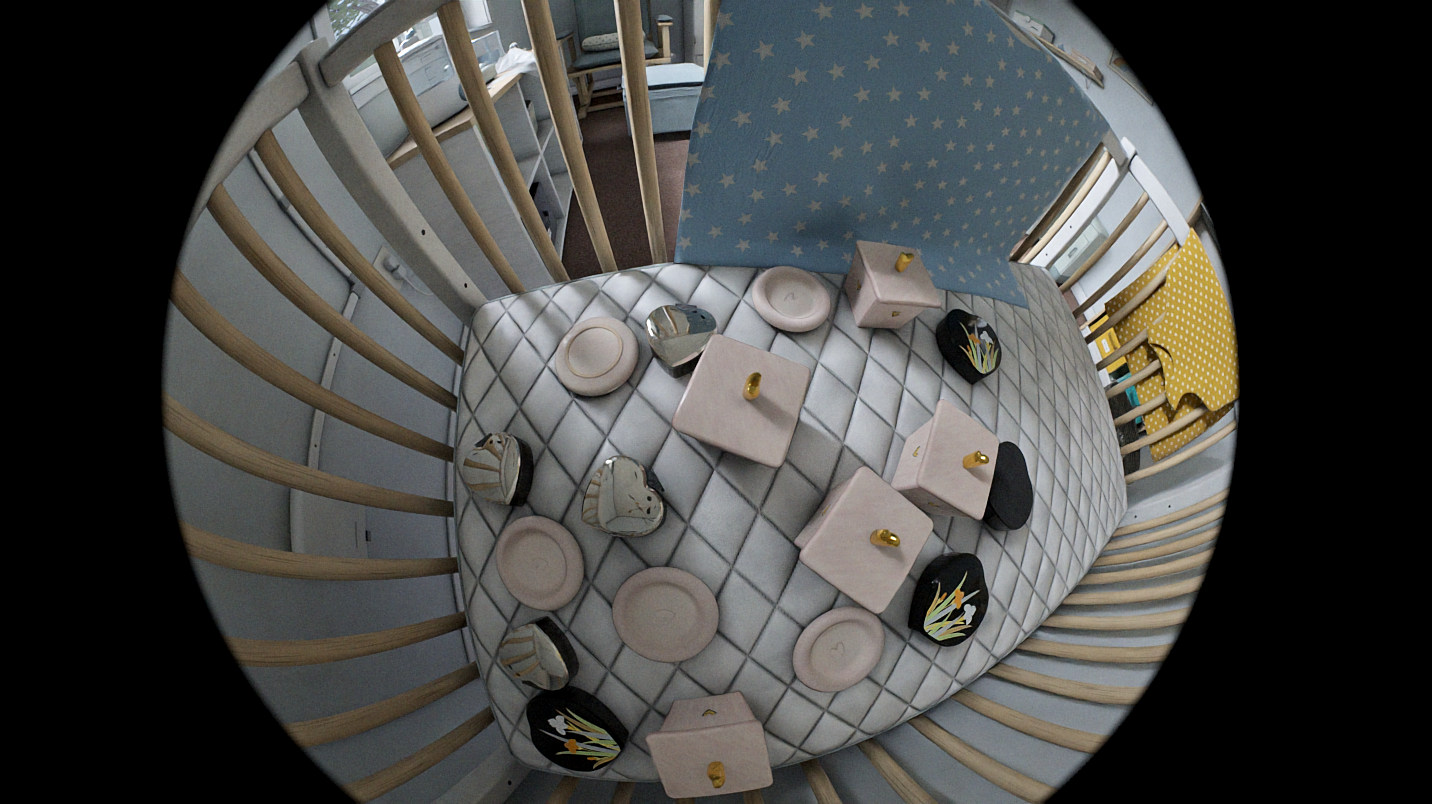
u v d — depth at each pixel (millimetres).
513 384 355
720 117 250
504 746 204
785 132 265
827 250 421
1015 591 240
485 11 516
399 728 162
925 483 233
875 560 212
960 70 154
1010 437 323
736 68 199
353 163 144
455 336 825
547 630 235
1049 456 307
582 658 243
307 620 140
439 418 711
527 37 1010
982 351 335
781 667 241
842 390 351
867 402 345
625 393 351
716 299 397
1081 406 335
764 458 245
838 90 215
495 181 537
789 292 392
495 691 214
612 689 230
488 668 226
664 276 411
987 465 235
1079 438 313
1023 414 334
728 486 314
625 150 1371
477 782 107
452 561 292
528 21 119
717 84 215
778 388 267
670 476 318
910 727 222
